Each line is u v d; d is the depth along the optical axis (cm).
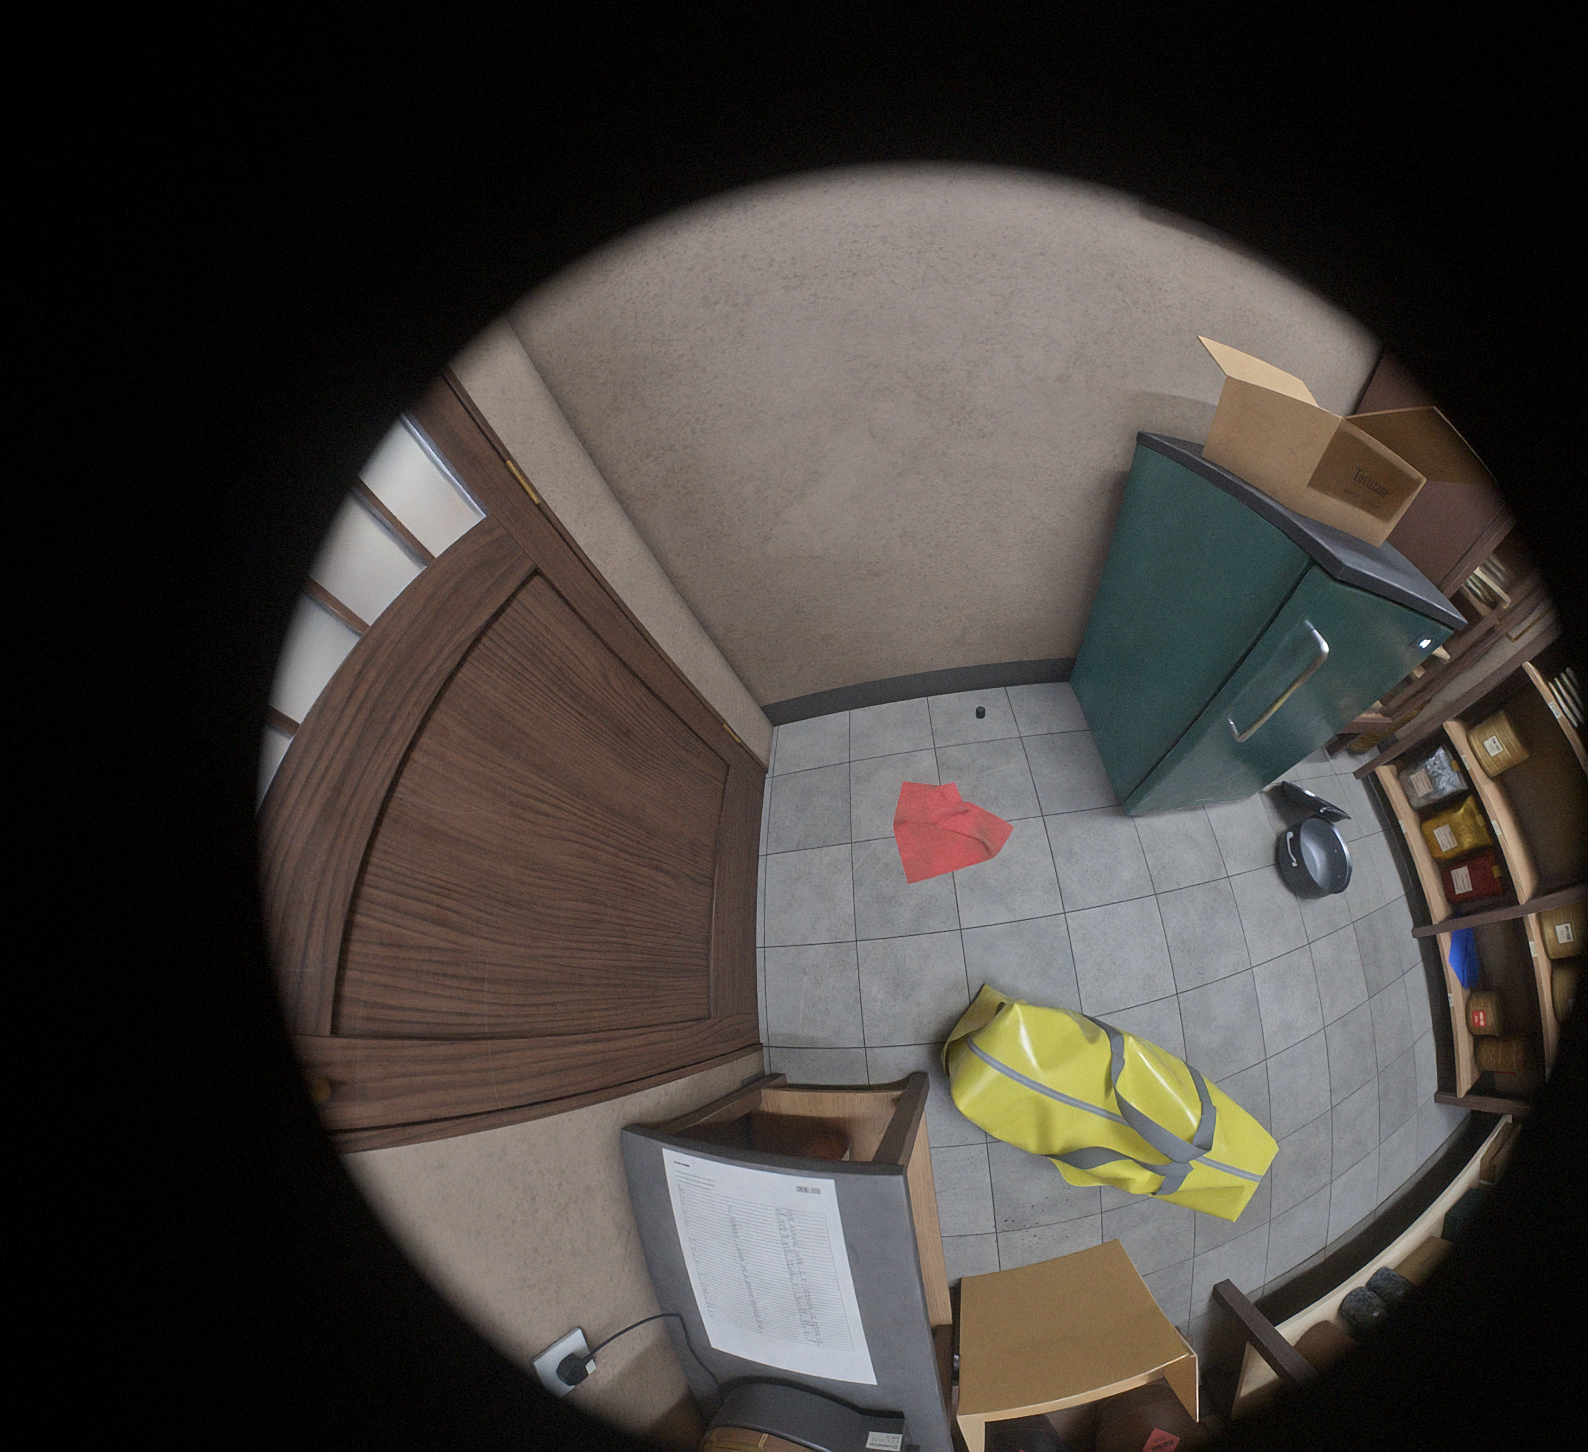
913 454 49.4
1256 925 81.0
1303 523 22.1
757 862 104.4
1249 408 19.3
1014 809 103.8
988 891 95.7
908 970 90.1
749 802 104.0
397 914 14.1
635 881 55.7
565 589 36.2
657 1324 18.5
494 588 23.4
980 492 58.1
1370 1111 47.5
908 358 31.4
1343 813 68.5
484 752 26.8
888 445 47.1
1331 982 68.8
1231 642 42.1
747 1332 20.5
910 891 98.0
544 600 33.2
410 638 13.6
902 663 107.1
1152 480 43.5
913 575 77.9
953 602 87.0
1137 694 75.4
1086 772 105.8
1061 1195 62.3
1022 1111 49.5
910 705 122.6
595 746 47.9
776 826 110.3
